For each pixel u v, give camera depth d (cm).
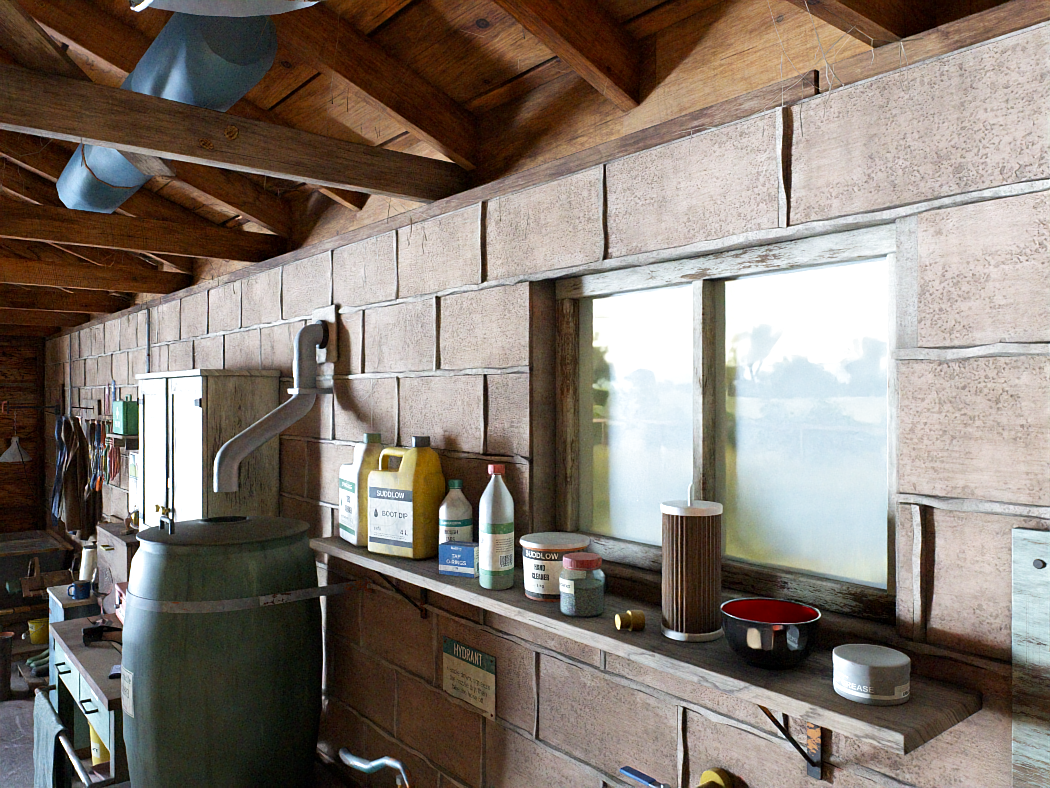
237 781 212.1
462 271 196.8
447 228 202.0
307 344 247.8
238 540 215.2
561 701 168.5
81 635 315.3
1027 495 100.3
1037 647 97.6
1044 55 98.7
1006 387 102.2
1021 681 98.9
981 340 104.5
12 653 533.6
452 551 171.2
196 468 272.5
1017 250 101.1
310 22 180.7
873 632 115.2
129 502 449.7
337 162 190.3
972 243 105.3
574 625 134.1
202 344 353.6
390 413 224.6
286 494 279.8
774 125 128.5
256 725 213.5
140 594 214.4
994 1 113.1
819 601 130.0
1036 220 99.5
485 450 189.2
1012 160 101.5
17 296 459.4
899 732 91.4
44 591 466.4
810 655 118.5
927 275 109.8
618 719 155.5
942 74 108.2
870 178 116.0
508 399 182.6
